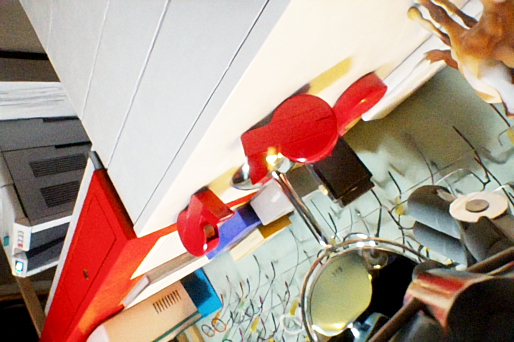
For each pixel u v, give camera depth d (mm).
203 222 400
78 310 676
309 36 234
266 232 674
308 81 304
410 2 286
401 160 566
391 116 562
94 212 476
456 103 491
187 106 285
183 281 1171
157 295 989
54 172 880
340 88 376
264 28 207
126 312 913
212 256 706
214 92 253
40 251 942
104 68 383
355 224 656
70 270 654
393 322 55
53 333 964
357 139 614
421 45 414
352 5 232
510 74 157
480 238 87
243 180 424
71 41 435
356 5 235
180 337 1293
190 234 416
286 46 228
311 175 642
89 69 413
